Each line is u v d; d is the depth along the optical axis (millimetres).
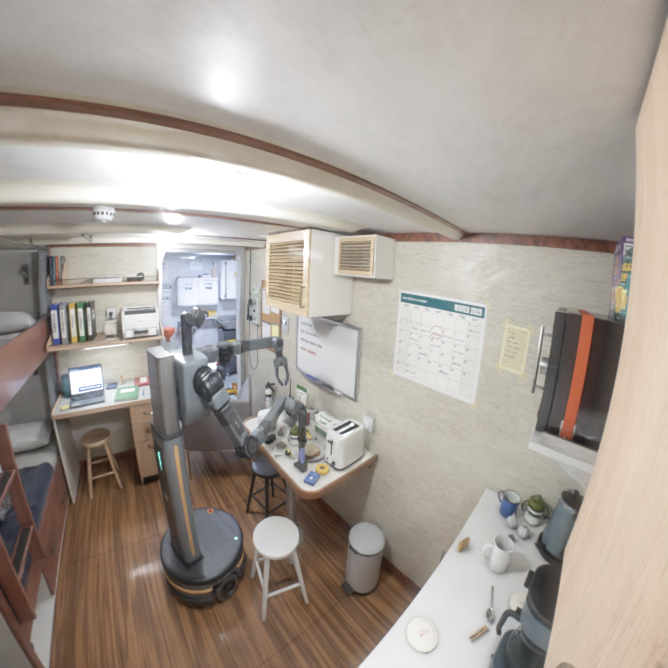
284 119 411
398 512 1667
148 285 2518
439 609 680
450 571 804
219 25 210
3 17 118
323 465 1640
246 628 1292
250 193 879
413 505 1572
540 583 458
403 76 284
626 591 94
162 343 2679
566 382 552
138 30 193
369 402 1826
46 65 191
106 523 1712
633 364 192
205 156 458
